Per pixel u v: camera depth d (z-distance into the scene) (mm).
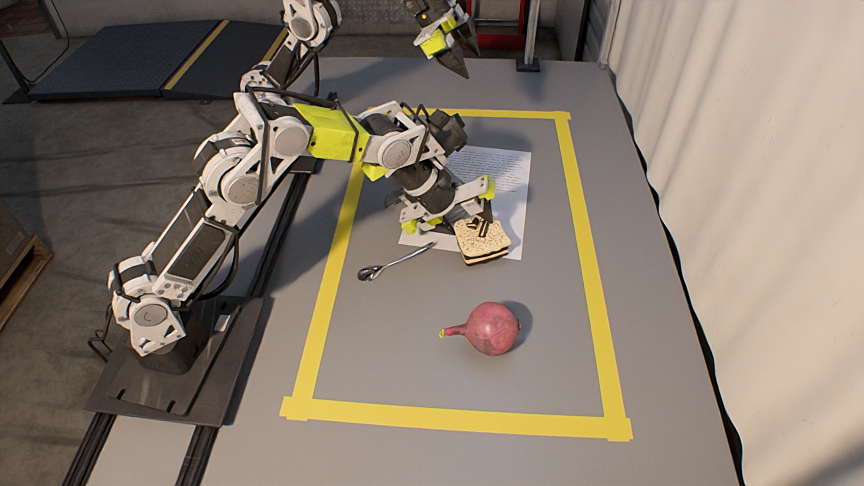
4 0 3971
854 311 416
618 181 950
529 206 908
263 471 596
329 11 772
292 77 846
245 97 543
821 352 460
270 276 811
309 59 814
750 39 596
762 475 528
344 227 884
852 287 417
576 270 802
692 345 698
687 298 1008
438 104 1153
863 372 391
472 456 604
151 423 639
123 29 3199
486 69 1263
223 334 695
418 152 656
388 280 799
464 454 606
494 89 1193
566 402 648
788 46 513
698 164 748
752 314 586
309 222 896
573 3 2498
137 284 556
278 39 3073
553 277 793
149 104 2617
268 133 516
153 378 647
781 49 528
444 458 603
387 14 2992
